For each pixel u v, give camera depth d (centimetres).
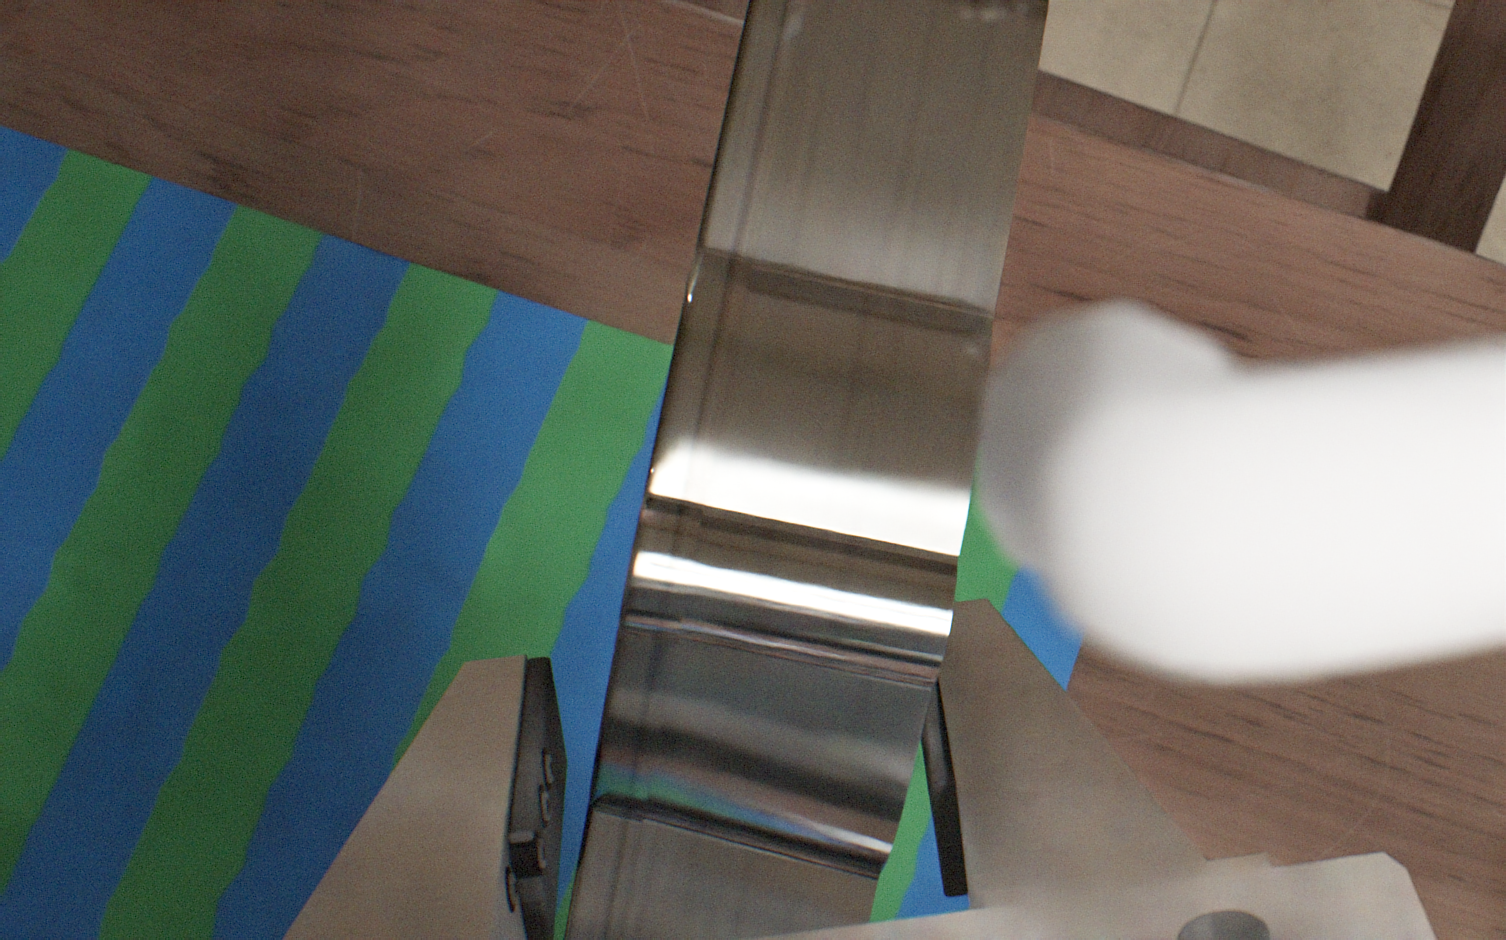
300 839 57.8
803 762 24.0
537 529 61.9
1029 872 22.4
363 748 59.0
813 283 24.7
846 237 24.9
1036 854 22.7
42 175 63.9
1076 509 5.7
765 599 23.1
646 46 68.3
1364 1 166.5
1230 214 68.8
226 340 62.8
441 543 61.4
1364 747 62.9
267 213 64.5
